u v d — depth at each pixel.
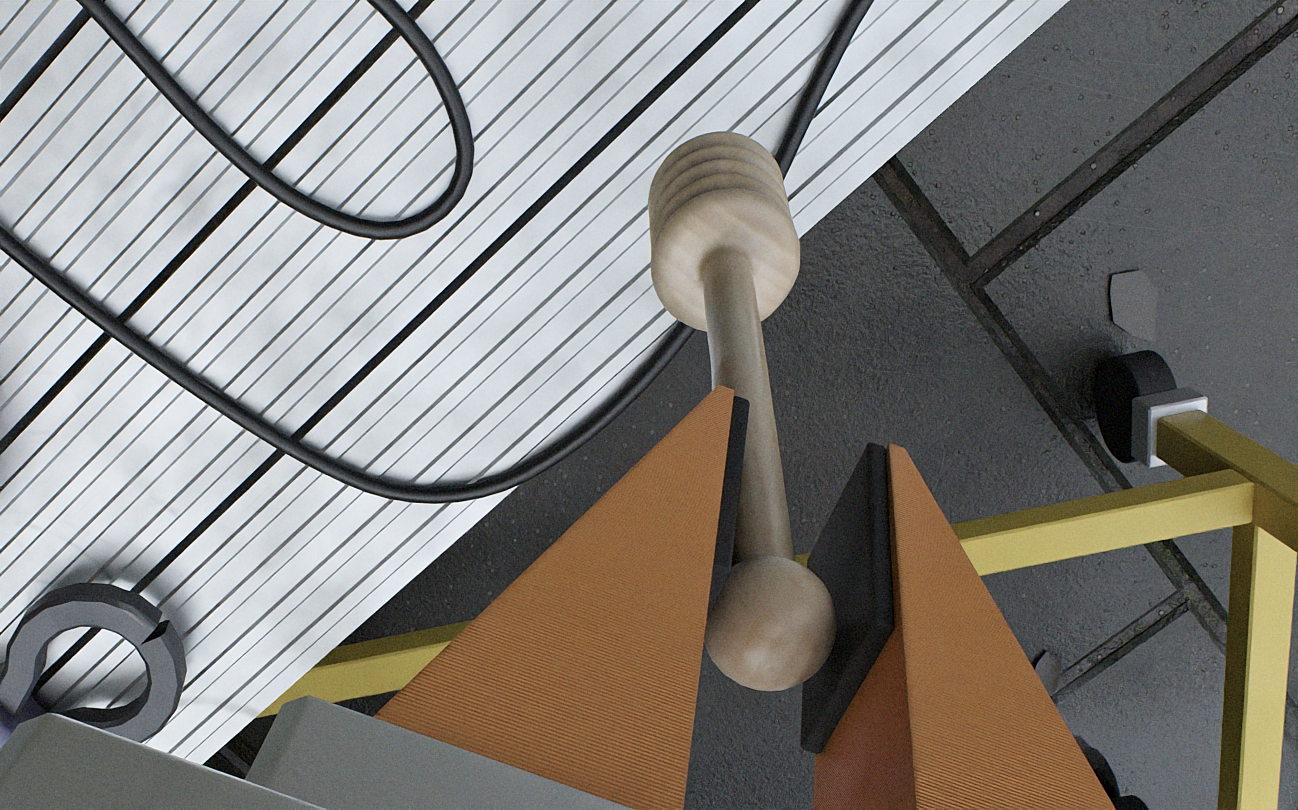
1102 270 0.895
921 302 0.903
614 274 0.399
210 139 0.374
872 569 0.124
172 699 0.433
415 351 0.408
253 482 0.429
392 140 0.381
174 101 0.370
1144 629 1.018
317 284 0.399
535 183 0.387
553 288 0.400
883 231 0.882
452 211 0.390
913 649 0.113
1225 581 0.996
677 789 0.093
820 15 0.369
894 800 0.103
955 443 0.947
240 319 0.401
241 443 0.418
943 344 0.916
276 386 0.412
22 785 0.064
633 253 0.396
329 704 0.086
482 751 0.091
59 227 0.390
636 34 0.370
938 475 0.957
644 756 0.095
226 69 0.371
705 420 0.135
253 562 0.437
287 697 0.794
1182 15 0.828
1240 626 0.794
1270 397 0.935
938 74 0.375
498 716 0.094
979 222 0.880
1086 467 0.956
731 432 0.136
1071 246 0.888
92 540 0.432
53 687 0.456
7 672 0.428
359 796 0.081
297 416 0.416
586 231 0.393
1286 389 0.933
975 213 0.878
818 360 0.919
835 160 0.384
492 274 0.398
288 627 0.448
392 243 0.392
